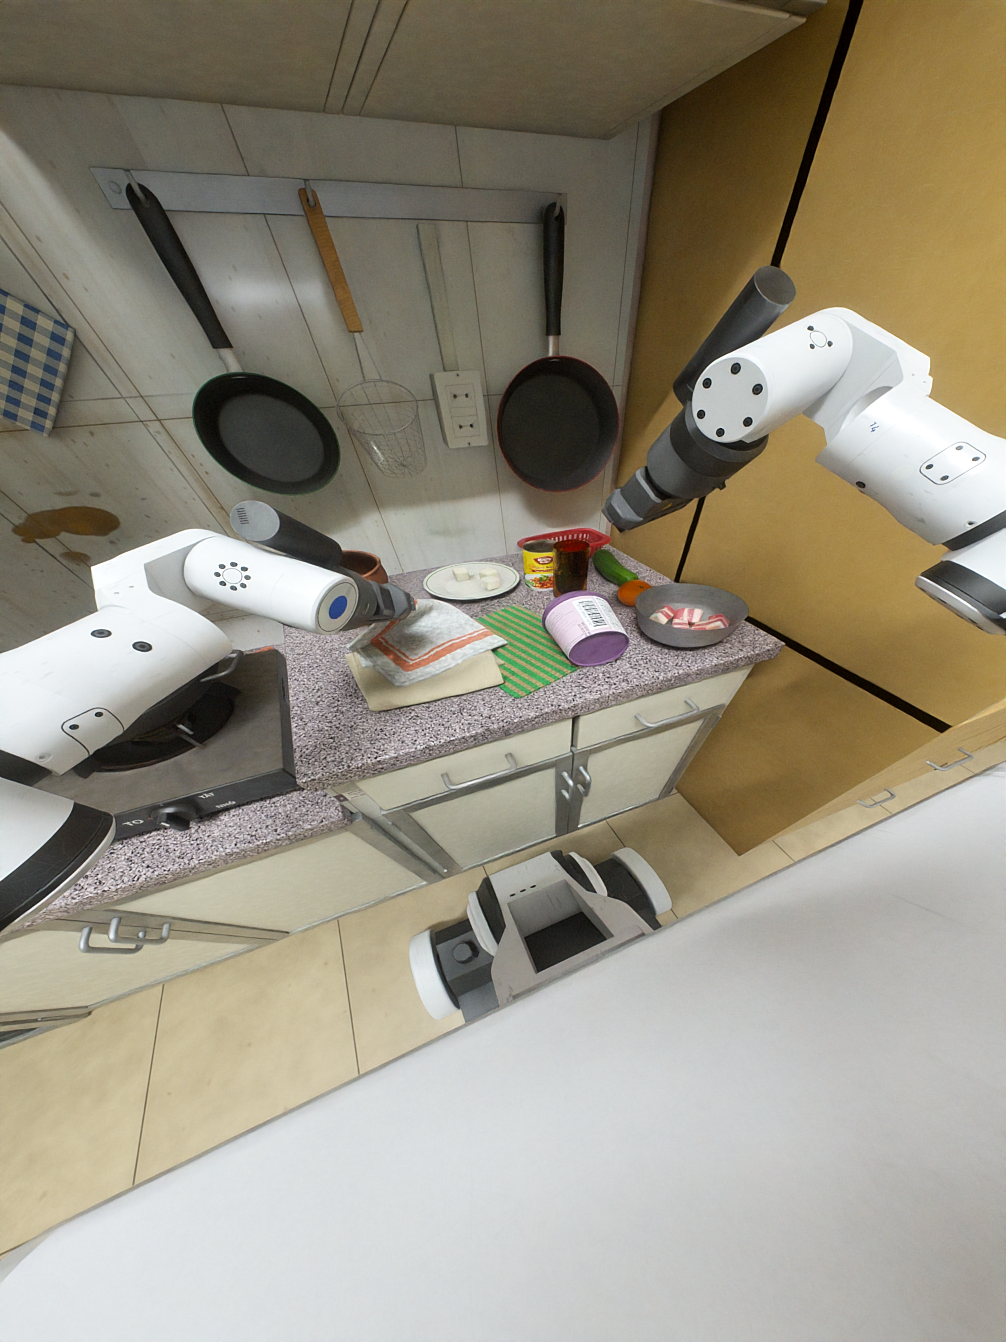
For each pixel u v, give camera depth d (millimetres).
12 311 462
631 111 464
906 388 272
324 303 555
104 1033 902
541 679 609
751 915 58
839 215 424
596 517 990
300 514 750
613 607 771
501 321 636
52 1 291
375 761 506
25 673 194
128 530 676
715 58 380
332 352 596
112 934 582
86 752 215
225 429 612
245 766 565
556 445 796
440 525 863
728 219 514
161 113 413
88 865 180
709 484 402
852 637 602
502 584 830
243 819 593
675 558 866
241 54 350
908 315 411
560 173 539
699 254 562
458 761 597
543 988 55
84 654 212
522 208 549
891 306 419
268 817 594
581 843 1206
